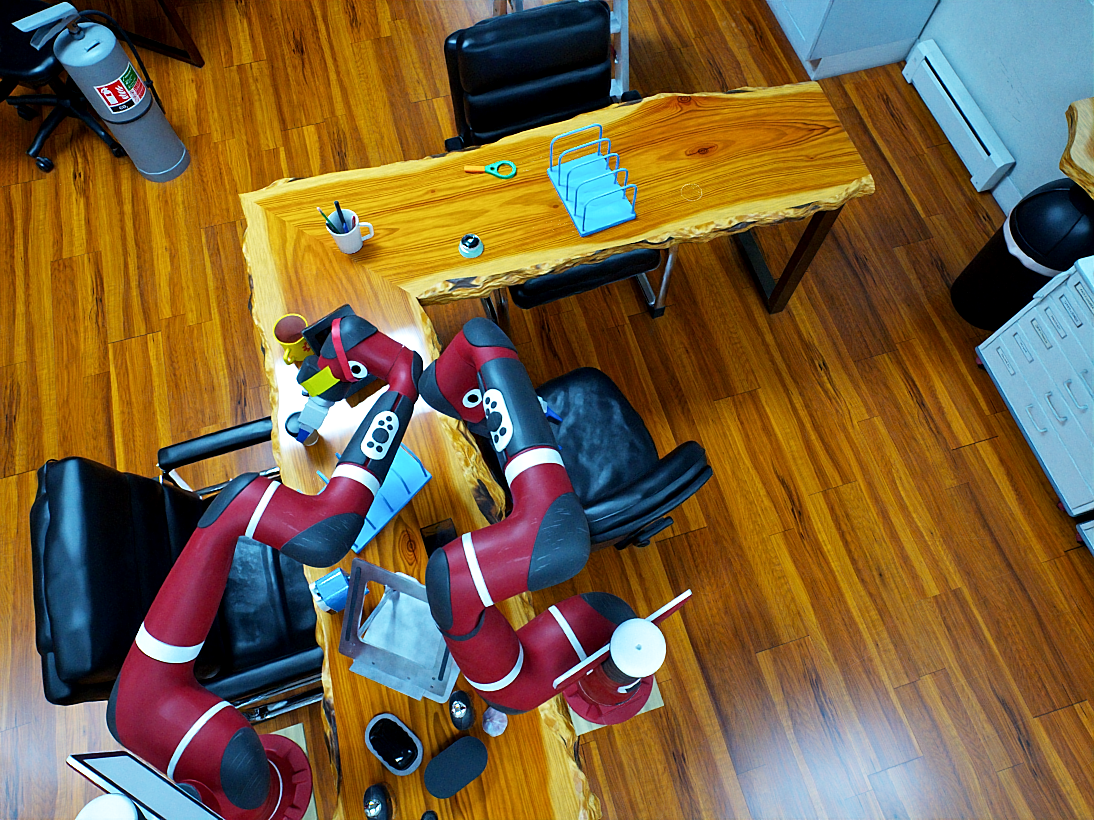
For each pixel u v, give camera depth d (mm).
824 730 2339
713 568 2532
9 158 3149
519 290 2445
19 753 2271
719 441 2714
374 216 2148
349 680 1654
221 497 1266
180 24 3182
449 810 1559
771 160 2260
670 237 2157
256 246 2099
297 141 3220
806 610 2483
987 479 2678
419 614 1707
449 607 1017
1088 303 2276
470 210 2163
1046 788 2292
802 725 2343
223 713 1289
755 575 2525
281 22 3498
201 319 2866
